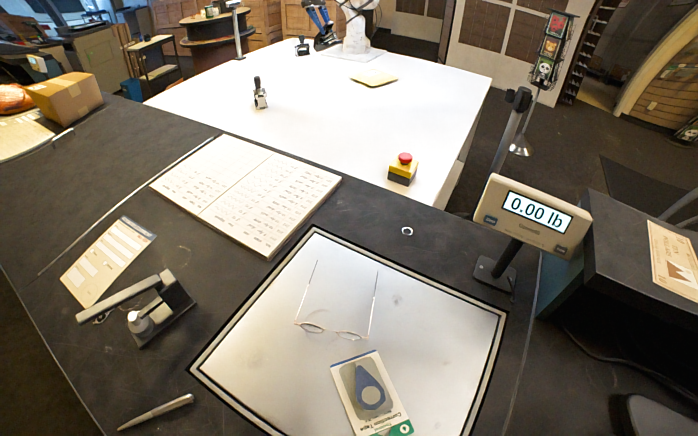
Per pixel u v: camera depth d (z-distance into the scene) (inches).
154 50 210.72
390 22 215.23
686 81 115.24
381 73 57.26
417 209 25.79
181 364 15.91
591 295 19.35
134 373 15.02
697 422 12.61
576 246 15.18
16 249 20.92
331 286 20.36
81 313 12.96
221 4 84.76
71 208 25.05
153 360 15.83
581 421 13.19
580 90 166.24
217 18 81.10
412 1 195.79
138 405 13.67
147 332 16.67
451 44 144.49
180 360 16.09
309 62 64.98
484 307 19.24
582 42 113.22
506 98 49.12
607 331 17.08
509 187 16.14
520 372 15.89
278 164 29.26
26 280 18.71
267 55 69.65
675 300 11.12
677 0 146.79
